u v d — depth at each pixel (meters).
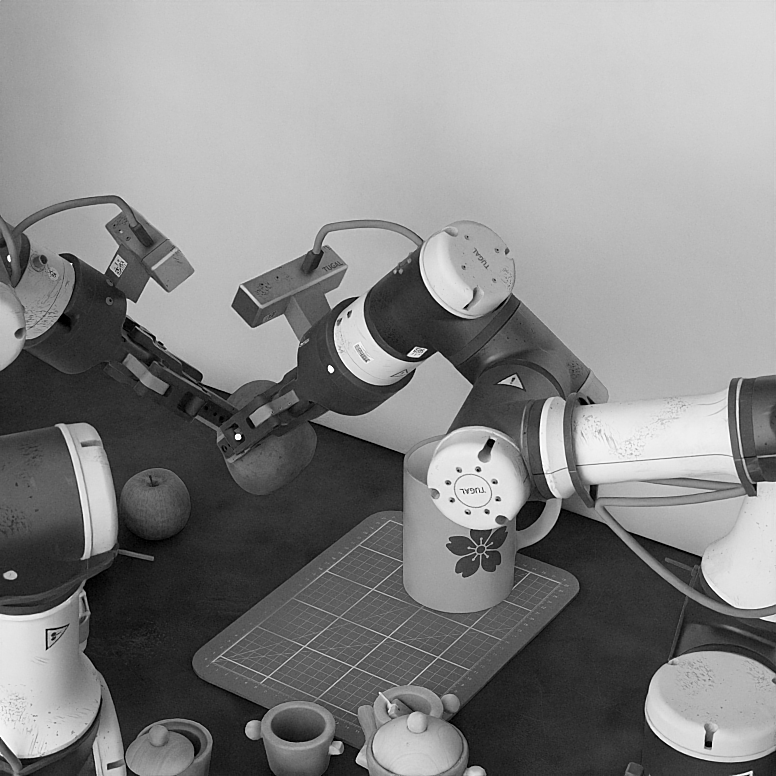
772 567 1.237
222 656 1.569
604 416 1.143
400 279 1.254
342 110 1.731
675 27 1.504
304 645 1.582
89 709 1.163
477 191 1.681
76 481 1.019
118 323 1.332
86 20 1.871
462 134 1.665
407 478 1.594
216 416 1.392
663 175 1.565
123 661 1.569
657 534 1.720
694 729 1.156
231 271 1.895
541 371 1.228
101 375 2.006
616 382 1.678
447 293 1.221
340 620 1.613
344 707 1.510
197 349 1.969
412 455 1.626
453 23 1.624
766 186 1.515
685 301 1.602
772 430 1.091
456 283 1.215
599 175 1.601
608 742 1.478
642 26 1.521
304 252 1.829
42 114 1.961
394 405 1.842
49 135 1.967
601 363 1.679
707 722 1.158
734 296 1.573
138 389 1.324
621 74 1.549
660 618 1.621
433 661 1.563
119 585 1.666
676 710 1.168
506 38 1.599
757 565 1.242
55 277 1.303
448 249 1.220
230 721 1.501
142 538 1.731
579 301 1.665
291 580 1.666
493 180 1.666
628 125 1.565
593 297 1.655
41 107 1.957
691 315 1.604
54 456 1.022
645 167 1.572
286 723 1.449
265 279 1.354
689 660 1.213
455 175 1.688
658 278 1.608
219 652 1.574
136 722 1.500
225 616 1.625
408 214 1.736
